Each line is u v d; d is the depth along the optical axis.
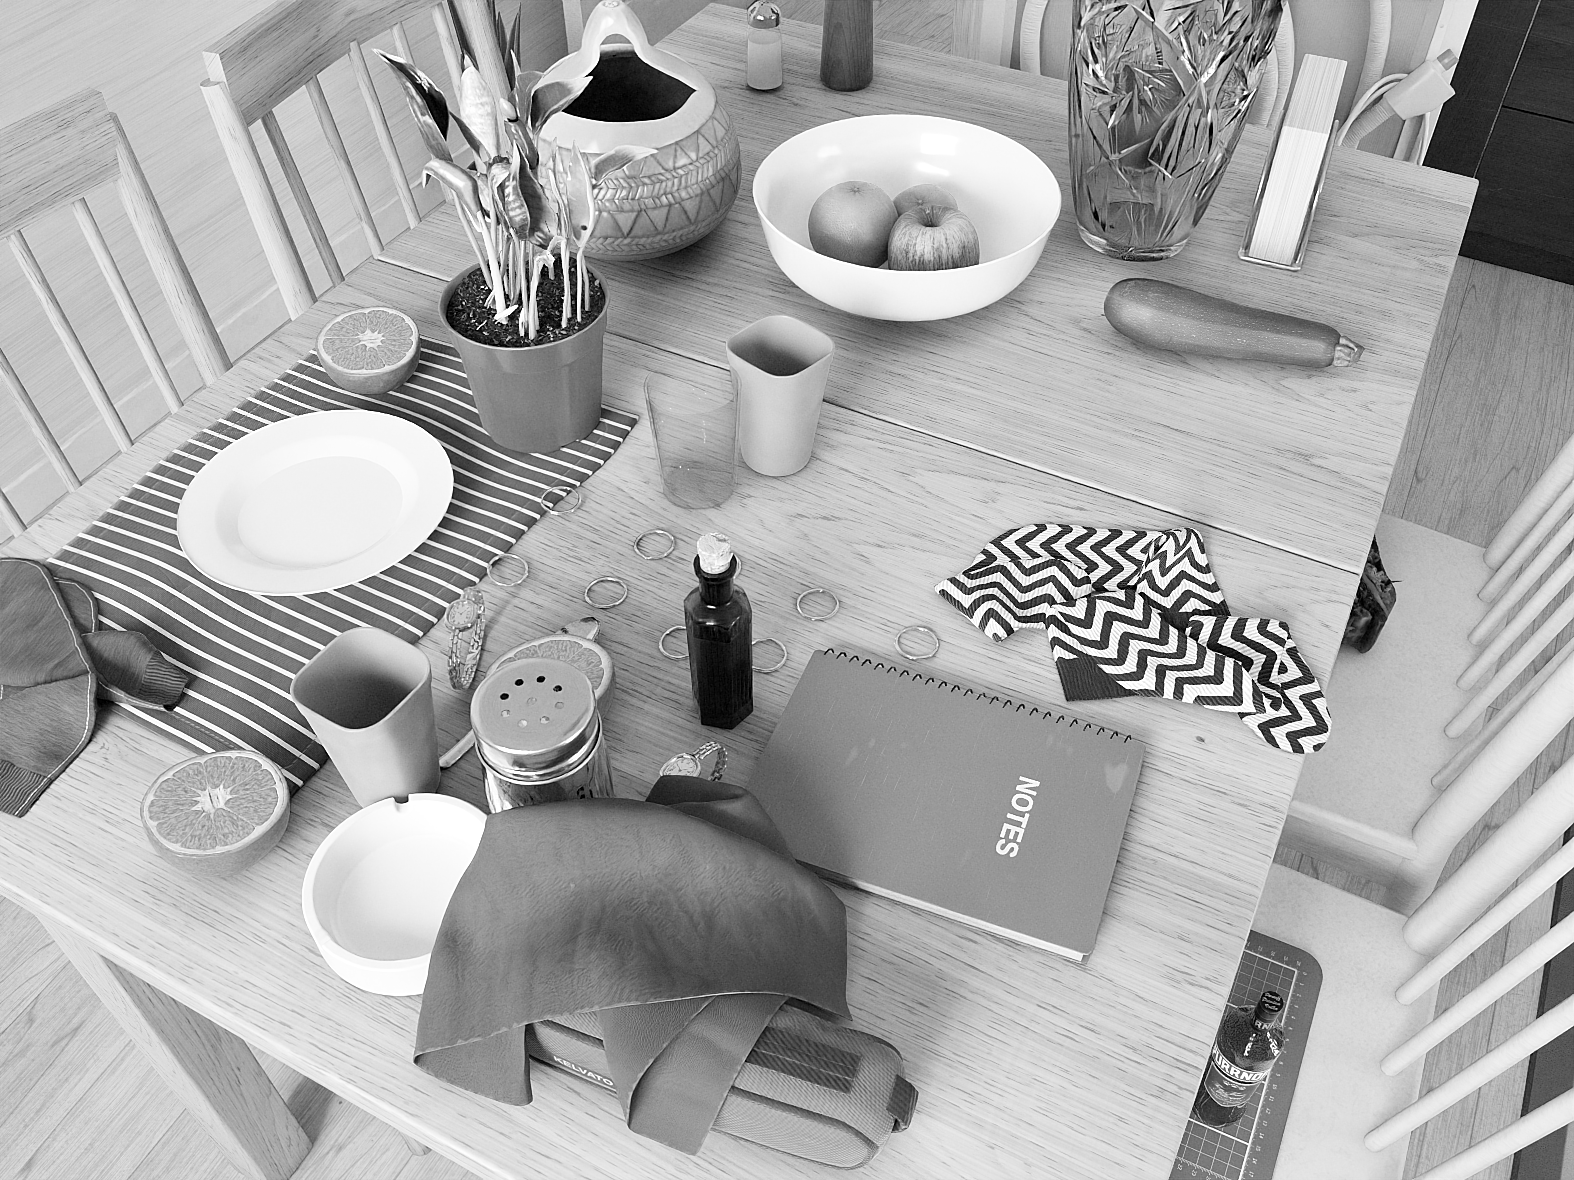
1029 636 0.884
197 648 0.873
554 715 0.691
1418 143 1.769
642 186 1.092
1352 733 1.201
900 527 0.955
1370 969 1.042
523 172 0.862
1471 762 1.056
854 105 1.384
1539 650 1.092
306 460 0.993
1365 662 1.258
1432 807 1.100
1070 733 0.815
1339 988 1.031
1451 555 1.355
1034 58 1.699
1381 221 1.236
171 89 2.029
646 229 1.112
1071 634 0.881
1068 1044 0.692
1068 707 0.844
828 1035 0.641
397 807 0.762
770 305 1.139
